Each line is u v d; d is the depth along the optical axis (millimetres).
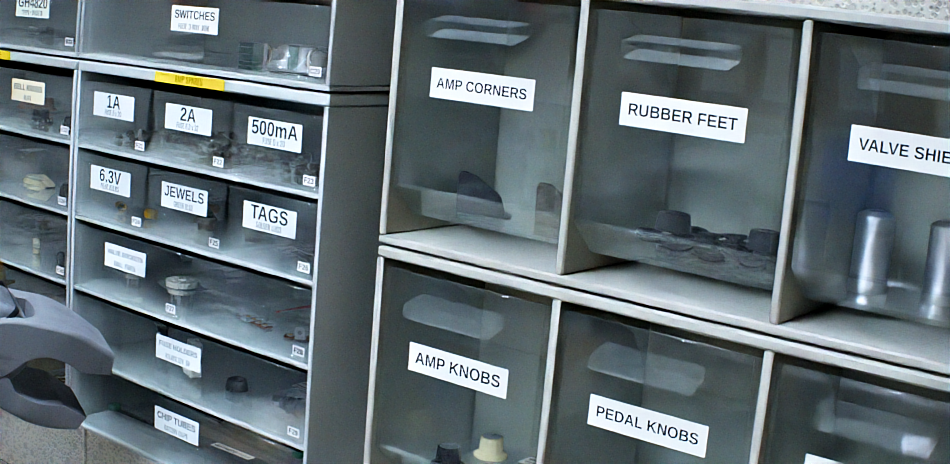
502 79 838
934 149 669
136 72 1039
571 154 809
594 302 808
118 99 1059
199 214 1007
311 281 938
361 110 940
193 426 1036
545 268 842
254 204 967
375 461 945
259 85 952
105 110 1072
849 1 825
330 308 950
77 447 1399
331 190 929
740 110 738
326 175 922
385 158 902
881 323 761
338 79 914
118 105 1060
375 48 940
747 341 746
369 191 963
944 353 697
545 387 837
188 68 999
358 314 977
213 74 981
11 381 958
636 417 799
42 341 940
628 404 801
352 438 996
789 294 741
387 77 956
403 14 884
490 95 845
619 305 797
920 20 665
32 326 933
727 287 830
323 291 941
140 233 1056
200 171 1001
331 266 943
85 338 963
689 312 768
